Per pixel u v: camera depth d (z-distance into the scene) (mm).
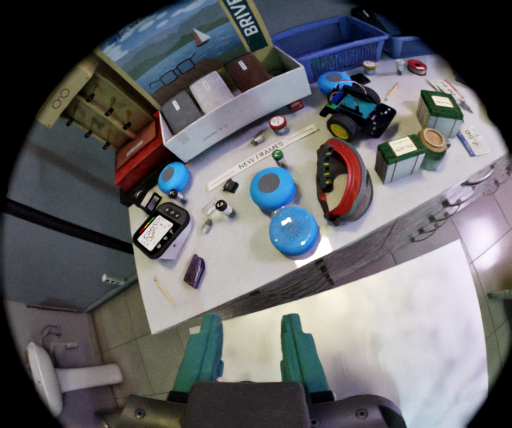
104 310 1756
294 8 391
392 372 319
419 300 330
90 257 1127
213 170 535
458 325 292
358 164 348
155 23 259
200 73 434
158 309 507
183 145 467
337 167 436
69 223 514
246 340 415
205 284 478
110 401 1479
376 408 65
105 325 1721
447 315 304
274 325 405
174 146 458
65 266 1064
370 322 352
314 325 382
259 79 441
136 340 1559
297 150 472
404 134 399
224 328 434
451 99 292
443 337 299
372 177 408
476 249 935
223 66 437
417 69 388
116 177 536
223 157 534
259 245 456
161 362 1445
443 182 354
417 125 391
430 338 308
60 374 1013
